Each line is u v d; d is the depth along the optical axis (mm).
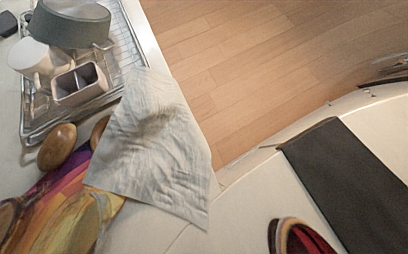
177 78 1661
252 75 1668
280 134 1208
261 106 1538
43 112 698
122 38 848
